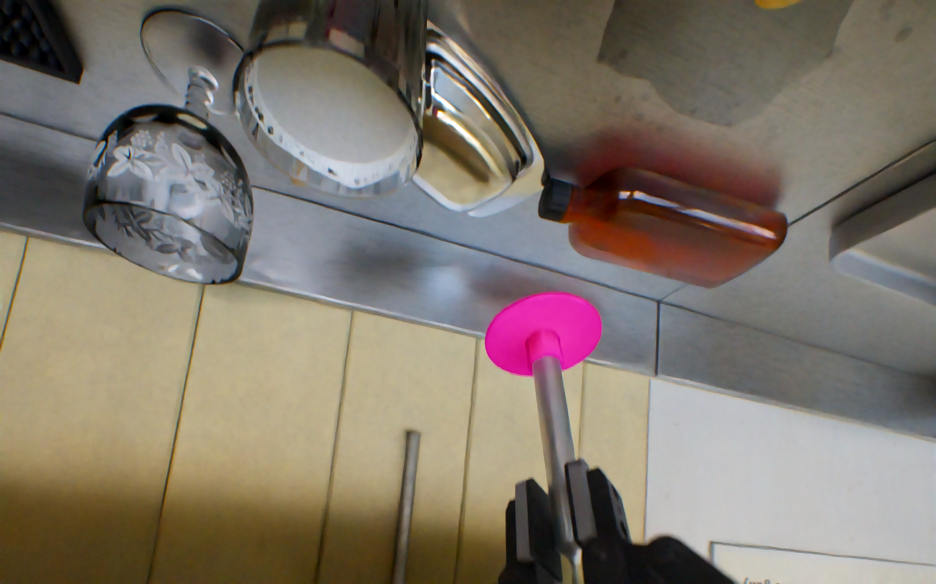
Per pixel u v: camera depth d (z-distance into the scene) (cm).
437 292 49.9
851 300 55.0
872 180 37.5
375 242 48.3
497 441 51.8
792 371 65.5
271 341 45.5
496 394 52.4
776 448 64.5
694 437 60.2
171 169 27.4
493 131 34.1
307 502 44.8
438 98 30.7
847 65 29.0
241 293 45.1
